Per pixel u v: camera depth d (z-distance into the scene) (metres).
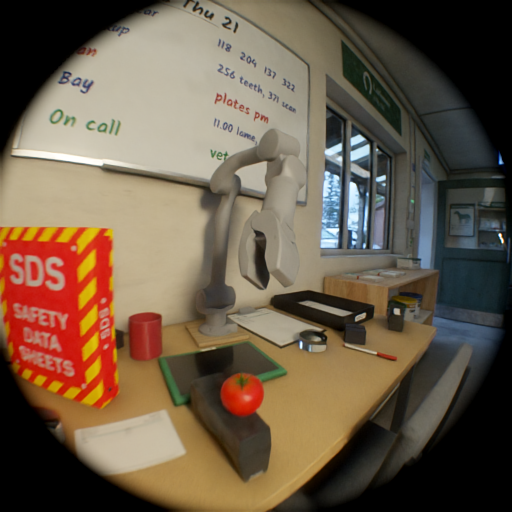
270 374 0.492
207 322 0.705
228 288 0.728
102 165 0.587
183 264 0.802
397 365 0.548
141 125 0.663
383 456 0.532
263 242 0.395
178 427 0.341
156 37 0.651
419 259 2.034
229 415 0.293
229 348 0.606
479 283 2.822
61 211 0.563
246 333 0.740
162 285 0.760
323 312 0.834
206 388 0.350
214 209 0.865
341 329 0.778
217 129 0.832
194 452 0.295
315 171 1.250
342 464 0.522
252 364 0.530
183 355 0.555
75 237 0.342
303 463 0.283
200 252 0.841
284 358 0.588
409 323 0.863
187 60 0.730
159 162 0.710
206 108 0.796
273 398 0.428
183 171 0.764
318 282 1.345
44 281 0.357
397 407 0.856
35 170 0.513
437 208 3.220
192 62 0.742
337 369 0.537
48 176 0.535
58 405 0.342
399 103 2.130
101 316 0.366
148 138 0.681
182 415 0.369
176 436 0.320
